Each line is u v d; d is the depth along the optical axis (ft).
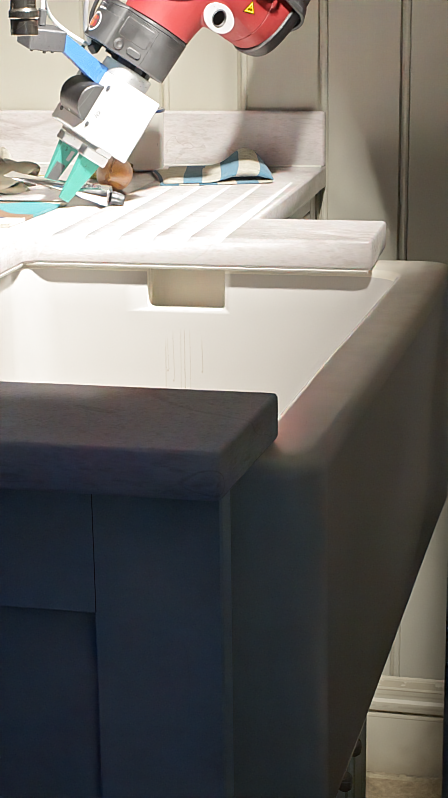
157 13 5.438
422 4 6.582
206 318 5.006
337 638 3.165
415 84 6.678
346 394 3.367
